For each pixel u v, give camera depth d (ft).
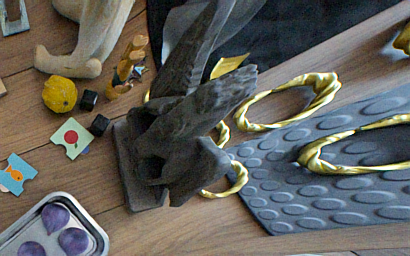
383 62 1.533
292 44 1.555
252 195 1.456
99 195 1.484
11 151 1.529
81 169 1.507
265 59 1.553
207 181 0.964
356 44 1.547
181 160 1.003
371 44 1.544
